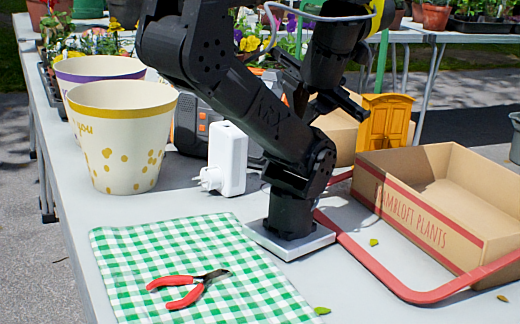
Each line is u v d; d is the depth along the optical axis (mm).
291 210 748
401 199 827
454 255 736
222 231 804
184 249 753
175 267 712
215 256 742
